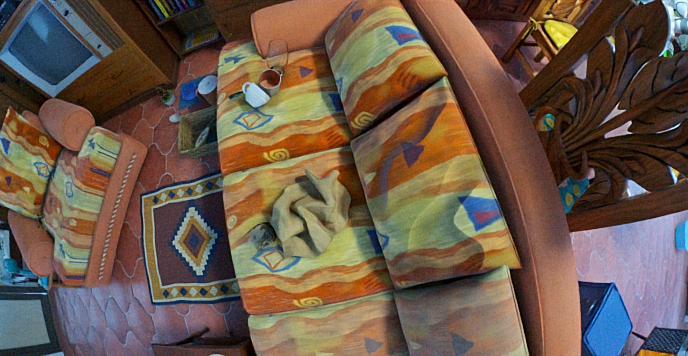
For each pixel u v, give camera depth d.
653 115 0.203
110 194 1.011
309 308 0.689
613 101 0.303
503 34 1.587
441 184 0.501
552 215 0.409
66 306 0.963
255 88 0.783
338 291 0.680
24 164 0.598
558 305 0.350
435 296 0.539
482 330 0.404
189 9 1.165
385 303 0.673
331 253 0.711
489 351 0.376
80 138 0.845
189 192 1.241
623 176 0.306
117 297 1.043
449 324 0.465
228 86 0.897
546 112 0.530
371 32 0.649
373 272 0.693
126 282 1.079
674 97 0.142
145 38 1.089
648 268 0.931
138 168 1.211
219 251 1.149
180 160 1.308
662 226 1.018
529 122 0.480
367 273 0.692
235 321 1.046
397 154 0.584
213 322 1.039
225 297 1.074
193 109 1.410
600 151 0.369
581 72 0.549
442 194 0.498
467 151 0.493
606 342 0.605
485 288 0.438
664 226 1.013
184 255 1.139
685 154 0.136
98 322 0.966
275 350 0.622
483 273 0.476
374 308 0.667
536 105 0.568
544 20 1.031
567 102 0.445
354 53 0.700
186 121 1.386
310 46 0.960
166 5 1.074
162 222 1.191
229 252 1.148
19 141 0.555
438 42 0.594
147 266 1.108
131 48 0.996
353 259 0.703
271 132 0.831
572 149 0.464
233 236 0.736
